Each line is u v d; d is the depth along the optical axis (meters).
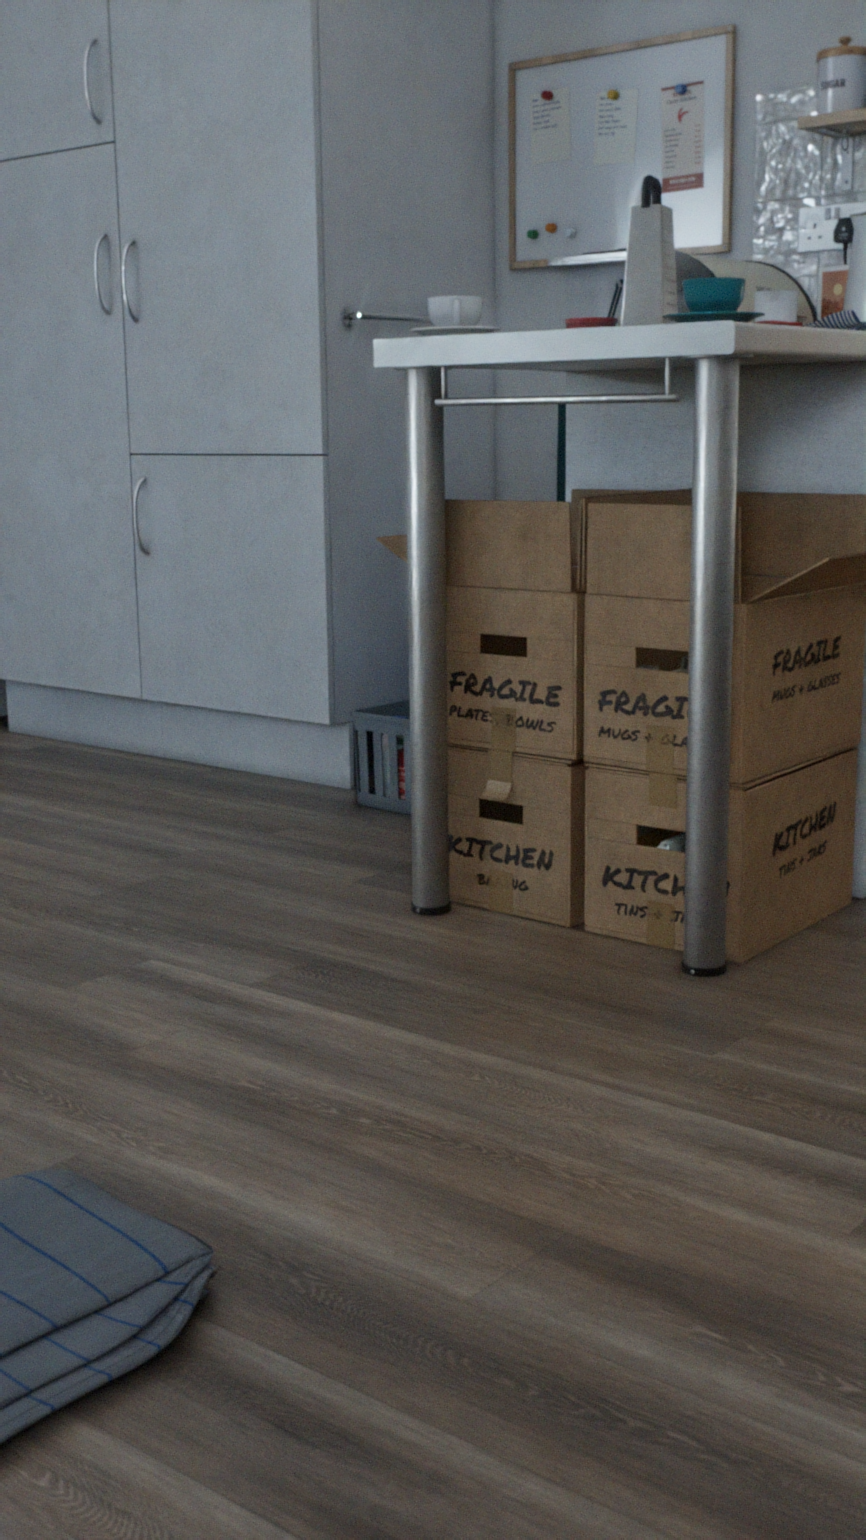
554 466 3.814
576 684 2.557
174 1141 1.873
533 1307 1.514
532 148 3.697
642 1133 1.877
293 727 3.723
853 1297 1.523
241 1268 1.591
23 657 4.200
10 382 4.053
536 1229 1.659
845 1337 1.458
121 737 4.104
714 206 3.446
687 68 3.433
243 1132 1.895
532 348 2.372
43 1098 1.998
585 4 3.569
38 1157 1.837
